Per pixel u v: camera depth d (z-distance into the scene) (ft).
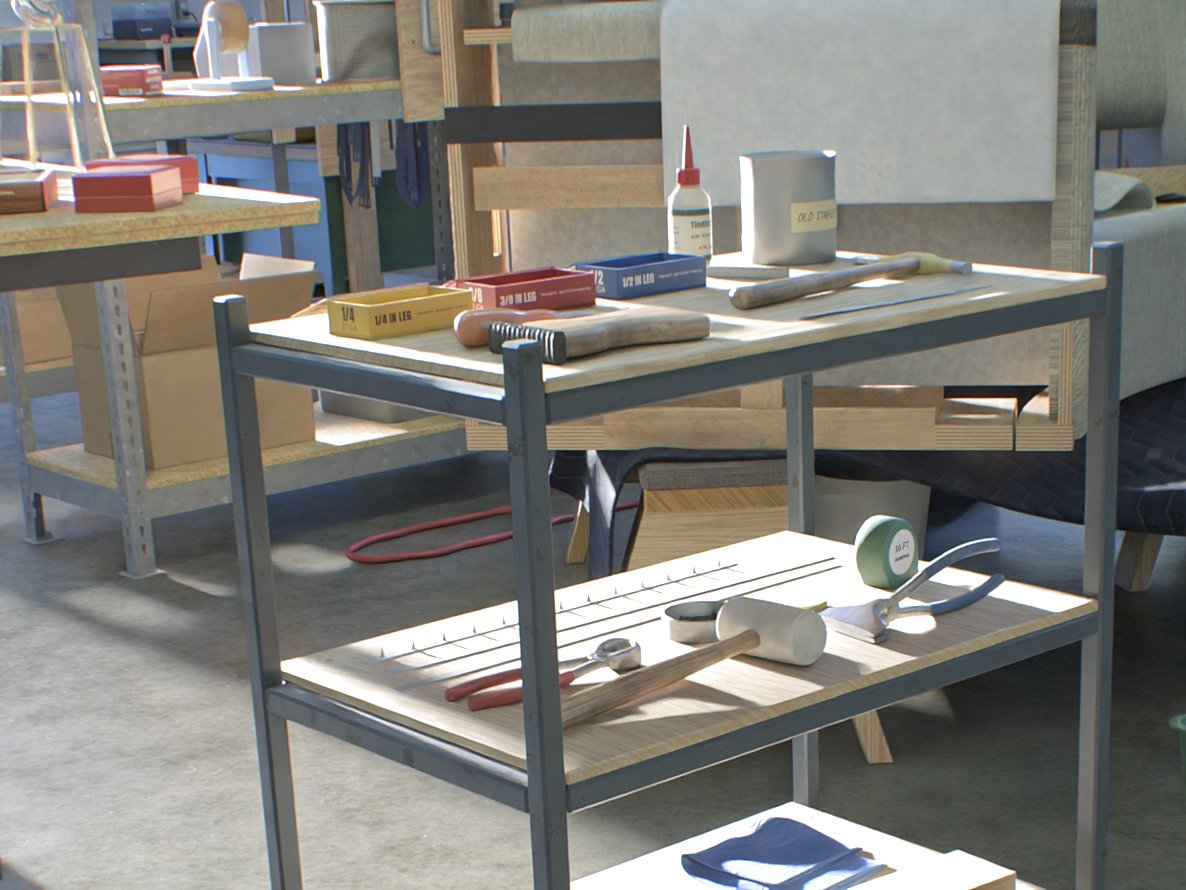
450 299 6.679
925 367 11.071
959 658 7.168
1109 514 7.522
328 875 10.179
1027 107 9.899
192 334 15.582
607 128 10.389
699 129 10.180
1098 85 14.009
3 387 19.449
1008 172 9.991
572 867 10.166
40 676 13.284
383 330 6.534
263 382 16.100
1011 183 10.002
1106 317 7.296
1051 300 7.091
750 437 10.742
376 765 11.574
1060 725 11.786
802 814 8.874
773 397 10.661
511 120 10.455
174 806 11.104
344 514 17.004
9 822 10.974
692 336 6.265
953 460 11.238
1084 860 7.924
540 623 5.961
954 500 16.543
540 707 6.029
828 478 13.534
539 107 10.413
